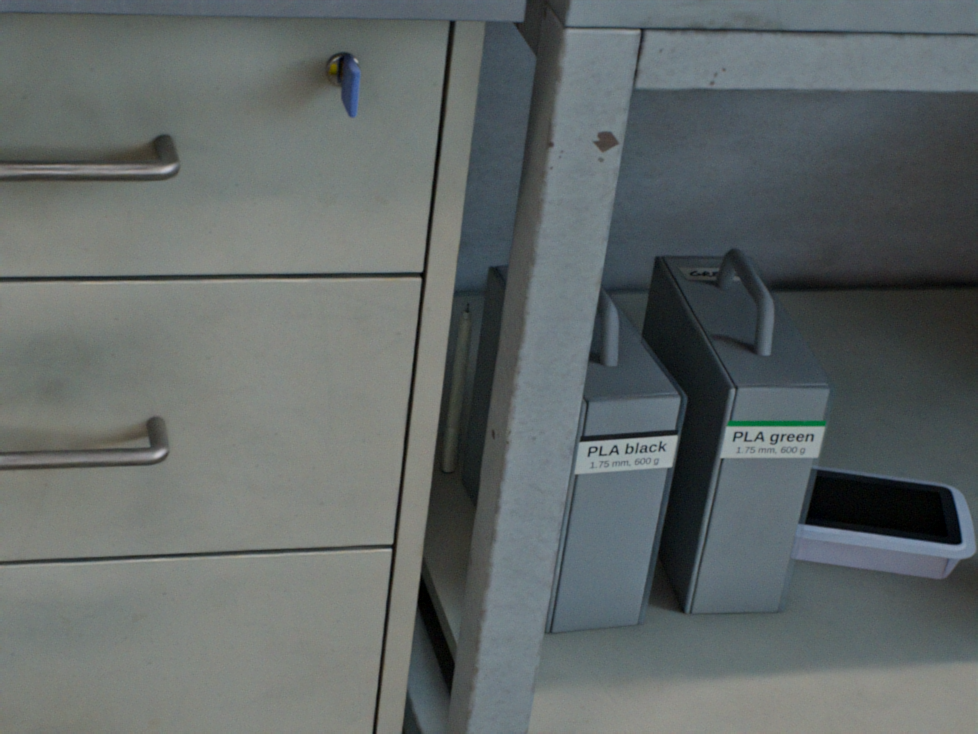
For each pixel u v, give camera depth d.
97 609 1.160
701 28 1.010
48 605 1.151
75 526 1.126
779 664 1.448
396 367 1.115
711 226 1.962
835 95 1.913
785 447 1.419
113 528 1.132
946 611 1.525
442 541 1.536
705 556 1.460
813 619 1.499
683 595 1.486
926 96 1.935
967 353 1.879
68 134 1.000
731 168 1.932
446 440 1.601
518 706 1.229
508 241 1.923
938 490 1.605
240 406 1.107
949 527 1.561
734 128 1.909
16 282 1.039
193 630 1.183
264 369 1.097
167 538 1.144
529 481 1.139
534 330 1.085
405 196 1.059
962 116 1.955
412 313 1.098
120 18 0.974
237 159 1.027
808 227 1.987
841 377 1.815
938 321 1.928
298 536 1.162
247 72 1.003
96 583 1.150
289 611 1.190
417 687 1.411
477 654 1.201
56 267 1.038
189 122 1.011
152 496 1.126
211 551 1.155
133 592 1.159
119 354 1.073
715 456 1.416
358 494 1.155
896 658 1.469
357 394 1.119
